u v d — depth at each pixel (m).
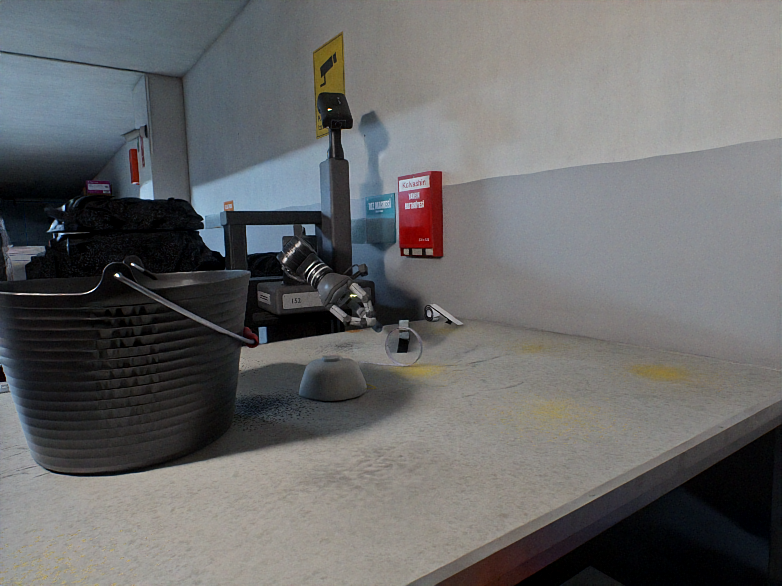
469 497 0.533
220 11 3.234
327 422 0.763
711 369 0.990
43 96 4.956
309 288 1.629
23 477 0.609
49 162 8.851
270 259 2.393
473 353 1.179
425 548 0.448
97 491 0.569
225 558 0.442
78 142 7.208
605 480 0.561
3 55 3.871
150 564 0.437
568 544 0.530
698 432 0.686
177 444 0.633
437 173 1.787
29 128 6.275
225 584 0.409
